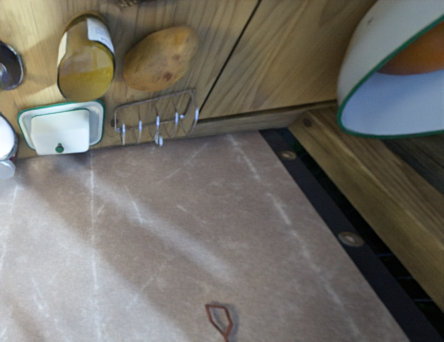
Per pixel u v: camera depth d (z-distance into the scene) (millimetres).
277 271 292
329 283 269
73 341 326
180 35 216
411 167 288
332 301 260
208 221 355
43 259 416
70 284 373
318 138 338
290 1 213
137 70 245
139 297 329
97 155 518
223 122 398
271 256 303
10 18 255
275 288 283
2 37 276
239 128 407
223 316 285
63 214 458
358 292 257
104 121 373
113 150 510
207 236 344
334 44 242
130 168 466
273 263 298
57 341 333
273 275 291
